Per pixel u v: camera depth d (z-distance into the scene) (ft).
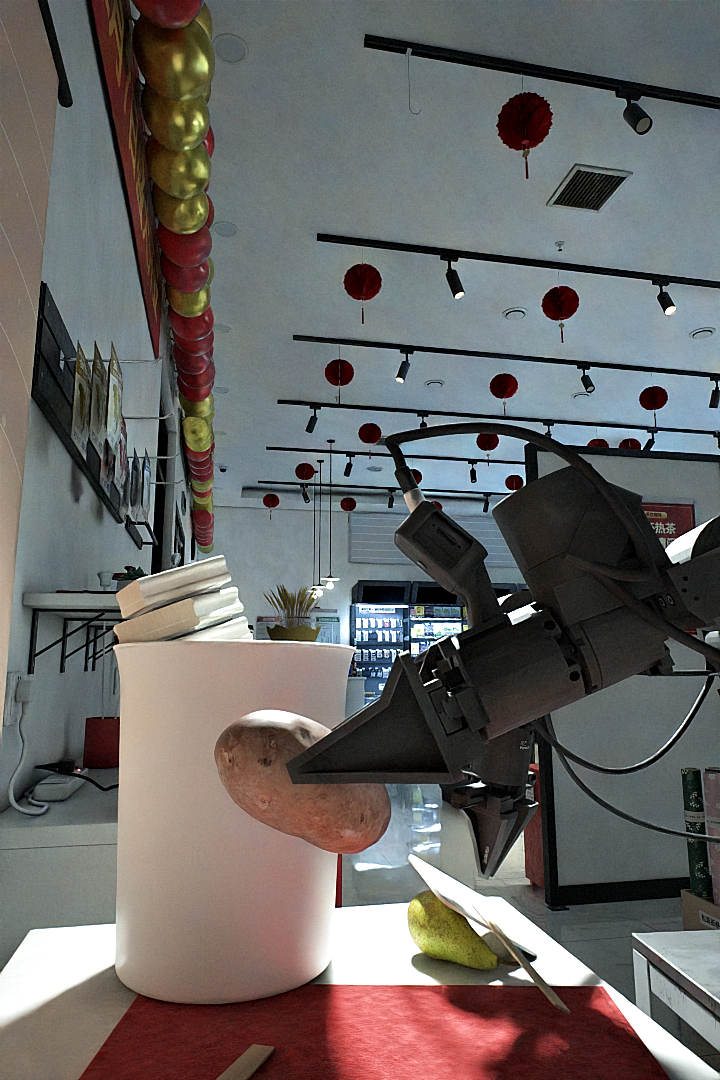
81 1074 1.629
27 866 3.369
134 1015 1.872
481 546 1.239
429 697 1.017
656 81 11.129
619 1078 1.585
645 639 1.184
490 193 13.769
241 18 9.307
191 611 2.164
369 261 16.085
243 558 37.609
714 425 27.182
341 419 26.449
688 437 28.617
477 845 2.303
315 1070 1.617
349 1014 1.876
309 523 38.677
